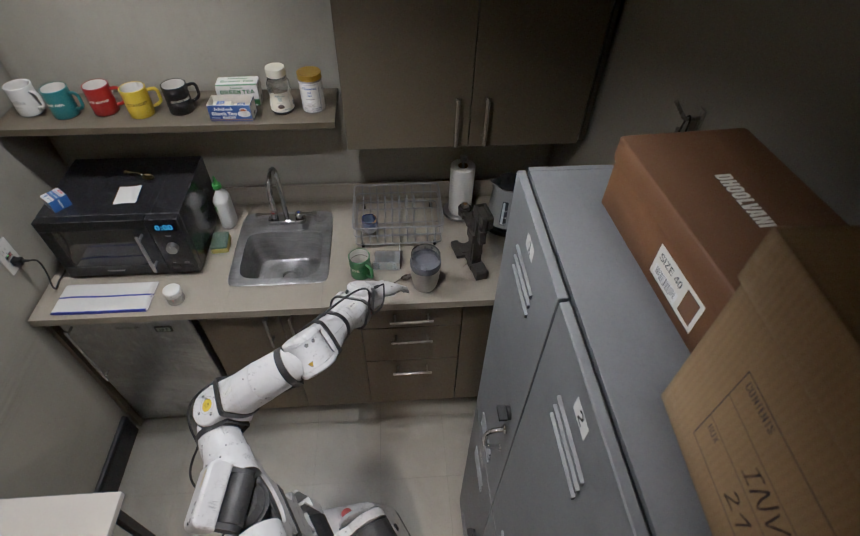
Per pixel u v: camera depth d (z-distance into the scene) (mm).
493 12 1383
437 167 2136
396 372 2241
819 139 782
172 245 1769
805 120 807
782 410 382
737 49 958
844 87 736
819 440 347
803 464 362
